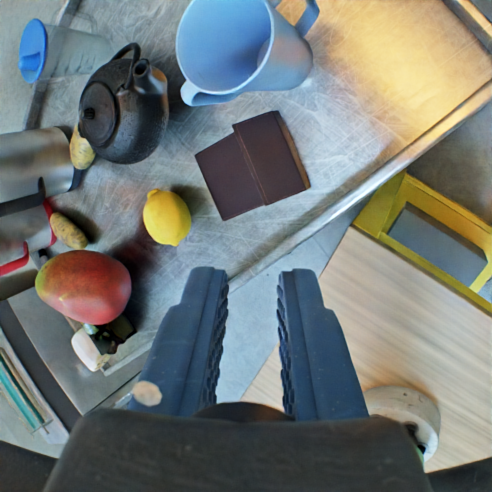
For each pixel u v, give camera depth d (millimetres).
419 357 369
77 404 921
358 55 221
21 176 366
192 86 206
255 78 178
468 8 152
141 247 428
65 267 363
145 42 319
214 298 78
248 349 1647
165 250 404
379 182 227
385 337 387
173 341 62
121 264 427
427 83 203
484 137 828
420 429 348
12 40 382
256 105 280
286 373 62
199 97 228
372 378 415
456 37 179
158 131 292
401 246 383
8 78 437
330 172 266
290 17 236
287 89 250
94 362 532
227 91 183
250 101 281
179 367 55
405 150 210
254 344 1612
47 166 398
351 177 258
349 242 375
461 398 351
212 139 316
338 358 58
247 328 1599
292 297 79
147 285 449
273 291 1441
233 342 1688
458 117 183
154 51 316
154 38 311
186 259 389
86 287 365
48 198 541
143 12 306
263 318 1523
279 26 166
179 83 314
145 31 314
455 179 919
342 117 245
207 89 192
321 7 221
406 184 878
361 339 406
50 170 404
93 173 438
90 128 285
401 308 364
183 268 397
